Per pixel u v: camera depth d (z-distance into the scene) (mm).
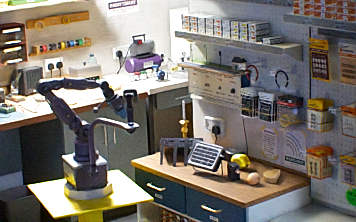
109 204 3975
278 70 4022
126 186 4212
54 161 5579
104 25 6240
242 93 4131
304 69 3884
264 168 4192
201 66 4318
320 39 3763
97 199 4047
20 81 5747
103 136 5609
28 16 5823
